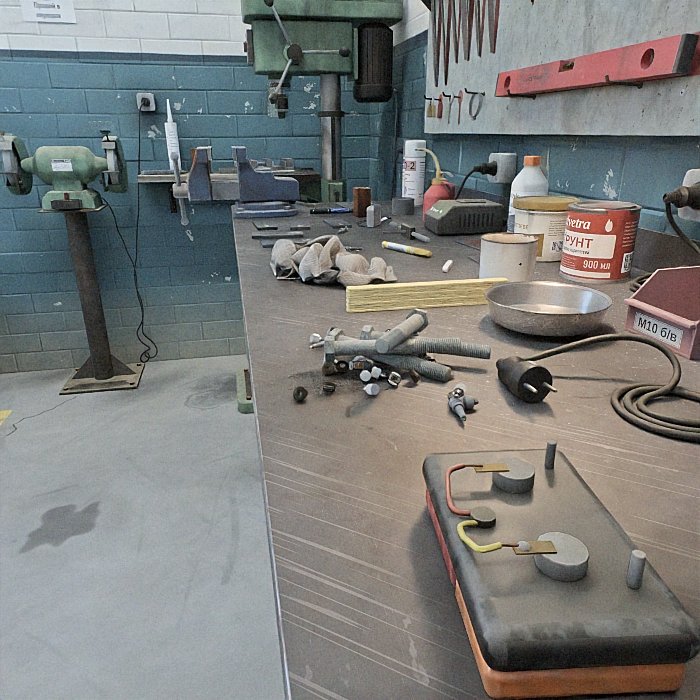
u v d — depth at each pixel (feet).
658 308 2.201
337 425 1.640
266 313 2.646
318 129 9.248
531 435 1.579
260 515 6.019
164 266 9.521
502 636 0.806
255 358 2.126
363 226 4.939
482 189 5.421
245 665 4.355
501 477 1.111
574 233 3.090
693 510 1.271
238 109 8.918
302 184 7.711
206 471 6.803
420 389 1.861
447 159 6.210
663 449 1.508
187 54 8.532
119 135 8.721
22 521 5.986
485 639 0.818
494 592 0.874
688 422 1.577
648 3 3.059
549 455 1.175
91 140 8.682
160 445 7.375
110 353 9.221
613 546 0.968
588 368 2.012
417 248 3.796
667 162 3.154
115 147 8.217
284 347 2.231
